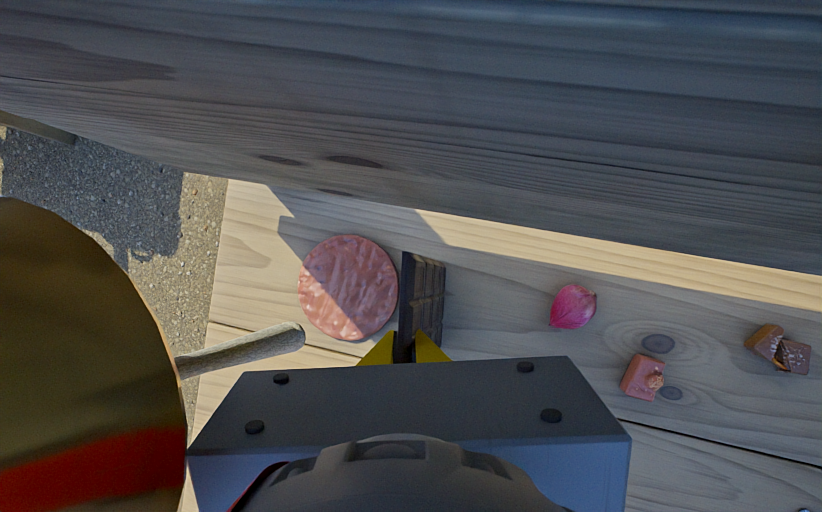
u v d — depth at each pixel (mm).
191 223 1489
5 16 102
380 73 95
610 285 375
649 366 355
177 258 1512
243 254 448
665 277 365
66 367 106
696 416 368
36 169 1615
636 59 70
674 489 376
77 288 115
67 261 118
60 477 102
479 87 92
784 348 337
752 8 55
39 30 107
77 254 121
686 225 196
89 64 125
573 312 355
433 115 115
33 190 1626
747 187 124
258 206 441
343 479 85
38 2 91
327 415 158
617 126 99
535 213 242
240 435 151
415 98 105
